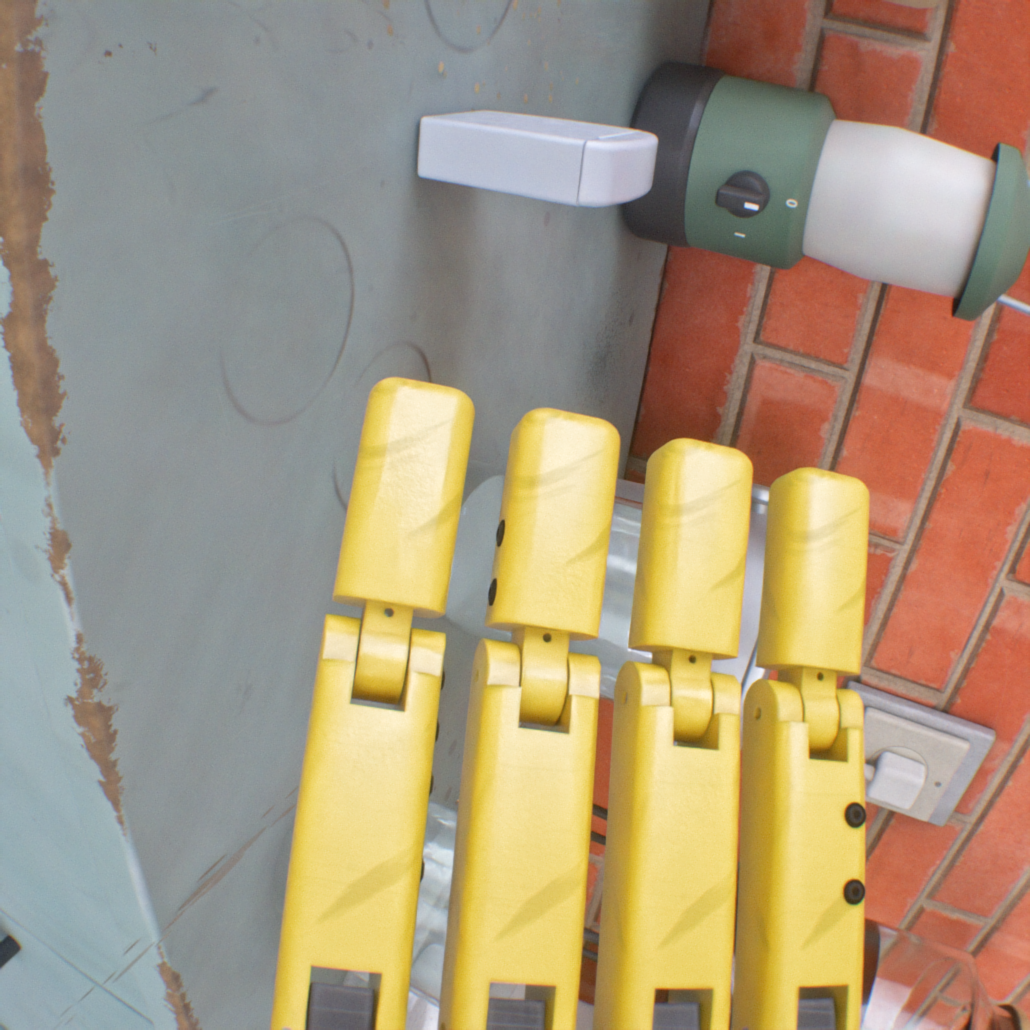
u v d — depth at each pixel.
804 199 0.388
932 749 0.600
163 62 0.151
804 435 0.567
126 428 0.178
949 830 0.648
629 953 0.099
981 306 0.380
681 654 0.115
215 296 0.191
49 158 0.136
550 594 0.110
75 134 0.139
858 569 0.121
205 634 0.229
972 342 0.495
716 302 0.553
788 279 0.527
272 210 0.198
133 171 0.155
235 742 0.259
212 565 0.223
